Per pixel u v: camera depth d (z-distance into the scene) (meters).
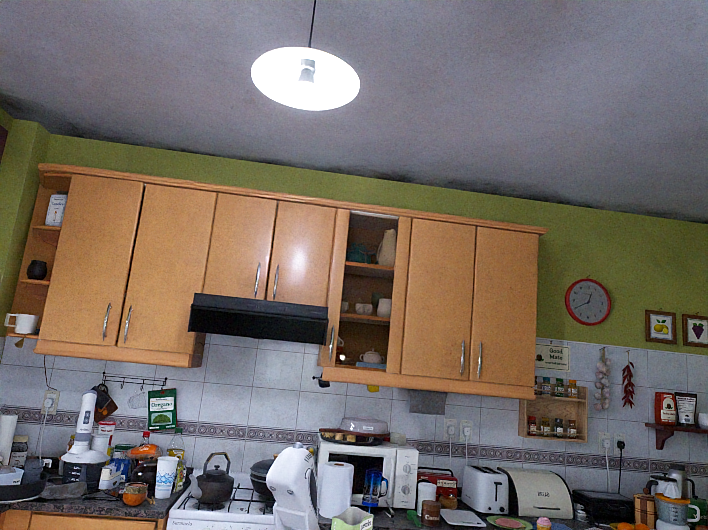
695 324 3.061
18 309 2.591
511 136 2.314
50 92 2.321
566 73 1.810
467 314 2.592
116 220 2.442
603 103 1.976
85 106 2.426
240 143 2.677
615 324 3.011
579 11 1.507
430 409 2.519
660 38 1.587
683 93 1.861
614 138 2.241
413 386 2.496
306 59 1.407
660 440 2.869
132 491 2.013
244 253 2.503
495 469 2.575
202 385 2.651
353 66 1.893
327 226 2.581
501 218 3.039
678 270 3.126
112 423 2.435
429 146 2.496
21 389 2.539
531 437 2.733
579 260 3.054
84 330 2.339
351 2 1.561
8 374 2.544
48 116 2.575
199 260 2.470
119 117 2.508
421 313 2.562
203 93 2.197
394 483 2.327
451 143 2.441
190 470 2.553
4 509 1.899
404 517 2.230
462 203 3.024
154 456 2.384
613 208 3.097
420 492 2.300
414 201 2.988
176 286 2.434
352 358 2.755
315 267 2.536
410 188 2.999
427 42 1.715
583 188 2.833
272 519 2.080
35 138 2.643
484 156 2.548
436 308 2.577
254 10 1.639
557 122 2.152
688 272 3.132
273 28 1.719
